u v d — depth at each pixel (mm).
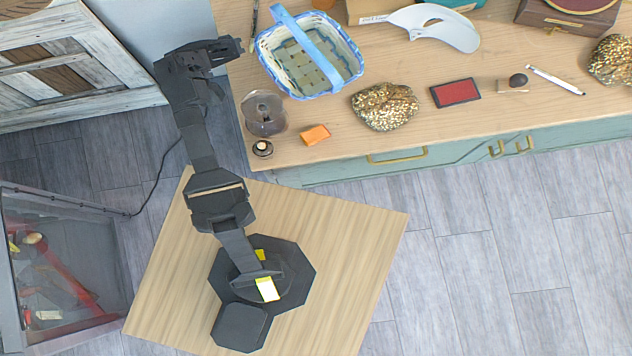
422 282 2242
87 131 2574
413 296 2244
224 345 1608
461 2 1412
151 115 2522
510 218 2197
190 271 1700
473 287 2202
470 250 2217
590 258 2127
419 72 1499
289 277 1563
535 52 1445
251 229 1675
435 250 2243
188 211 1717
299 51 1562
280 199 1666
